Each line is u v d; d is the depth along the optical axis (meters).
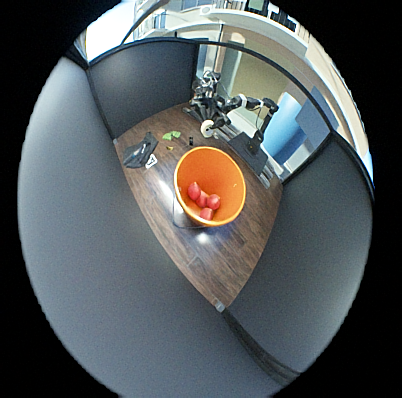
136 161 0.616
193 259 0.465
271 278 0.298
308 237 0.212
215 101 0.700
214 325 0.182
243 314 0.265
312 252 0.154
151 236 0.389
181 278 0.347
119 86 0.358
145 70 0.408
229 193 0.414
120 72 0.266
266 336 0.097
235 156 0.748
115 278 0.075
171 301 0.154
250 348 0.088
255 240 0.532
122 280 0.085
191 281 0.425
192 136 0.764
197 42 0.345
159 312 0.098
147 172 0.599
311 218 0.236
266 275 0.341
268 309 0.188
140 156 0.623
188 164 0.373
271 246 0.457
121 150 0.645
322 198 0.187
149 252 0.252
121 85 0.366
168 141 0.714
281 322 0.097
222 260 0.477
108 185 0.209
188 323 0.124
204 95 0.374
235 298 0.397
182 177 0.377
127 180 0.562
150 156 0.646
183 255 0.466
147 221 0.498
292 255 0.261
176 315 0.123
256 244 0.524
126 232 0.189
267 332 0.108
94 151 0.171
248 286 0.394
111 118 0.507
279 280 0.246
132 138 0.702
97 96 0.246
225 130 0.842
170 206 0.544
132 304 0.070
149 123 0.792
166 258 0.374
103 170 0.208
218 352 0.071
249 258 0.491
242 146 0.746
